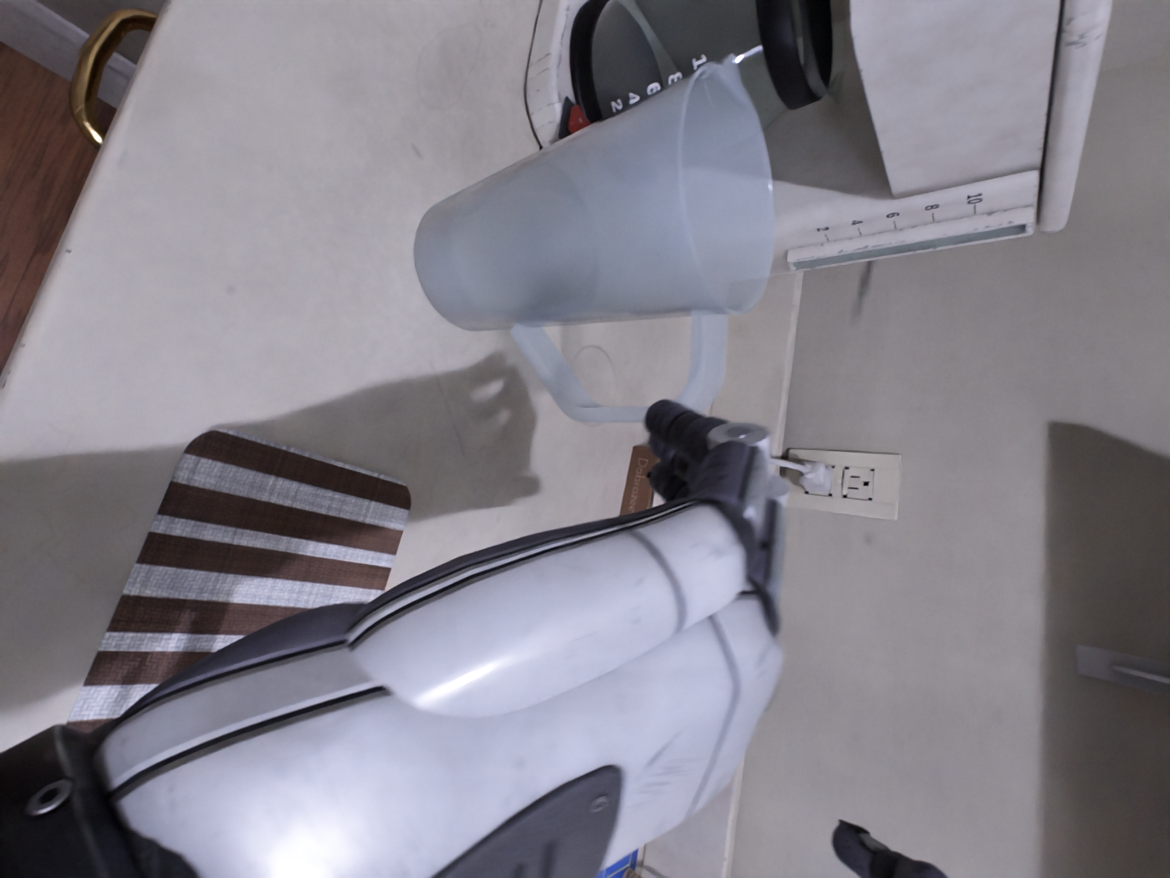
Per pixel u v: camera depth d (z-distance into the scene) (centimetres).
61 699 20.5
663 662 8.1
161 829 5.2
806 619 55.5
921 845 45.2
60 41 75.6
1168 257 45.9
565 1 37.5
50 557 20.1
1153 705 39.5
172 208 22.8
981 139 29.8
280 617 26.5
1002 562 47.1
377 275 30.3
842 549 55.3
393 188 30.9
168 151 22.6
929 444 53.1
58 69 81.6
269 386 26.0
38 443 19.8
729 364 65.6
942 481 51.6
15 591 19.4
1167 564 41.0
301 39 26.7
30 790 5.2
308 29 26.9
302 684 6.3
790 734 53.5
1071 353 48.2
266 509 25.9
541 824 7.0
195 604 23.7
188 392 23.4
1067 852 40.1
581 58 37.9
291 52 26.3
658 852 54.8
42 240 82.0
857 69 40.3
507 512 38.9
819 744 51.8
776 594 10.5
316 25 27.2
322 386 28.0
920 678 48.4
